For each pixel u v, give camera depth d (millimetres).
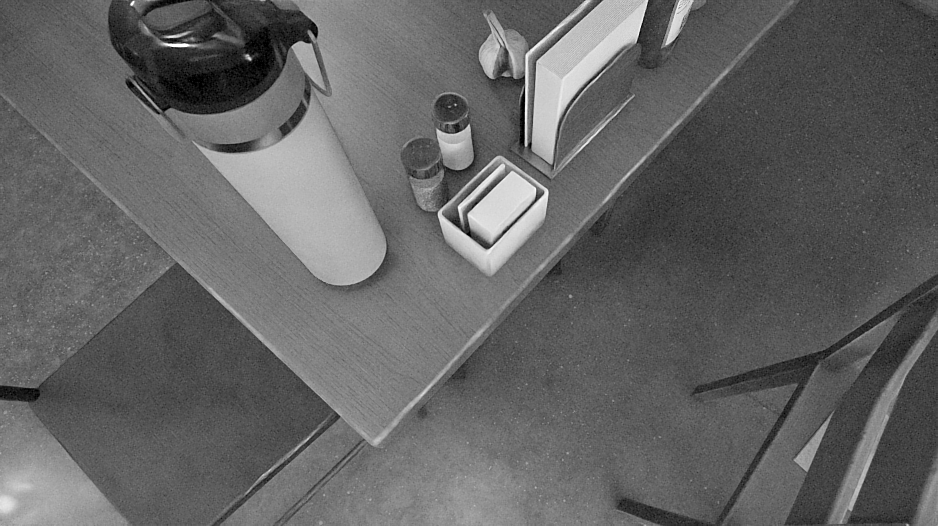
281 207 321
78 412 727
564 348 1234
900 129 1435
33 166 1374
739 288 1285
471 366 1219
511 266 472
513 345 1235
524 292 477
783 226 1339
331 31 554
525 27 558
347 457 978
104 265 1289
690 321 1258
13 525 1104
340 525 1110
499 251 436
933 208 1359
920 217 1351
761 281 1292
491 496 1130
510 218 423
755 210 1353
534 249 478
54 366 1210
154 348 757
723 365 1225
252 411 730
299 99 269
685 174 1384
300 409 732
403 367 443
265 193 306
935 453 352
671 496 1134
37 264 1288
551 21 561
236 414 729
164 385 740
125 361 750
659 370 1220
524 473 1146
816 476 506
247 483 700
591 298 1274
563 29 418
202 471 704
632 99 530
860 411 498
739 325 1256
